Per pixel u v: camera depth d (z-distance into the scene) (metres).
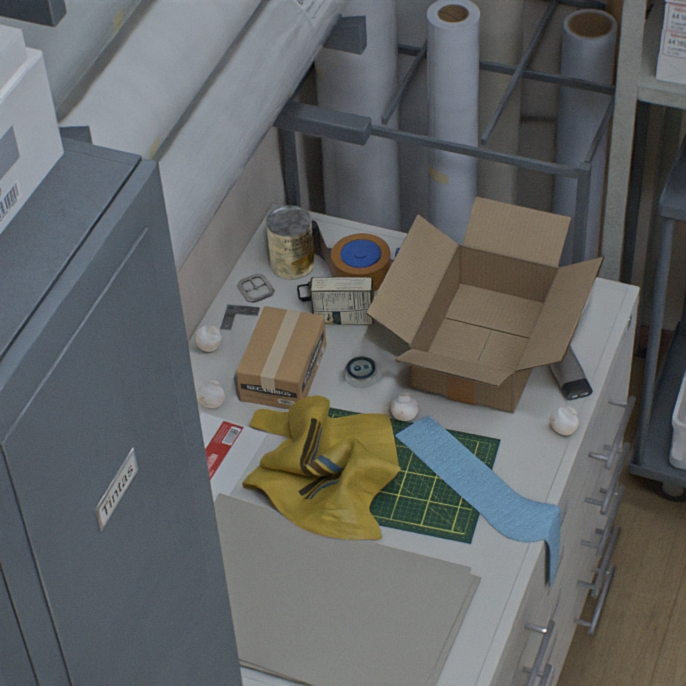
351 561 2.647
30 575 1.683
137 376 1.810
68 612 1.786
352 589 2.610
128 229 1.708
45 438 1.635
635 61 2.799
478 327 2.997
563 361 2.904
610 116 3.078
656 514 3.631
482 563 2.651
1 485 1.578
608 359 2.933
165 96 2.185
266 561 2.655
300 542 2.677
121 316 1.735
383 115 3.101
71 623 1.800
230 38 2.332
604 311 3.012
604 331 2.979
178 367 1.922
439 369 2.737
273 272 3.123
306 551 2.664
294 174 3.258
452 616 2.567
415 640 2.541
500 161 3.041
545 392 2.888
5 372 1.546
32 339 1.573
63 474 1.693
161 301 1.831
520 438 2.821
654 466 3.540
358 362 2.927
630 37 2.770
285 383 2.843
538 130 3.640
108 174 1.726
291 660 2.528
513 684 2.726
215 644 2.282
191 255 2.945
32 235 1.668
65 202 1.700
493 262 3.002
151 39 2.200
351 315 3.000
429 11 3.022
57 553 1.724
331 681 2.500
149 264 1.770
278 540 2.682
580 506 2.987
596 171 3.430
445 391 2.879
